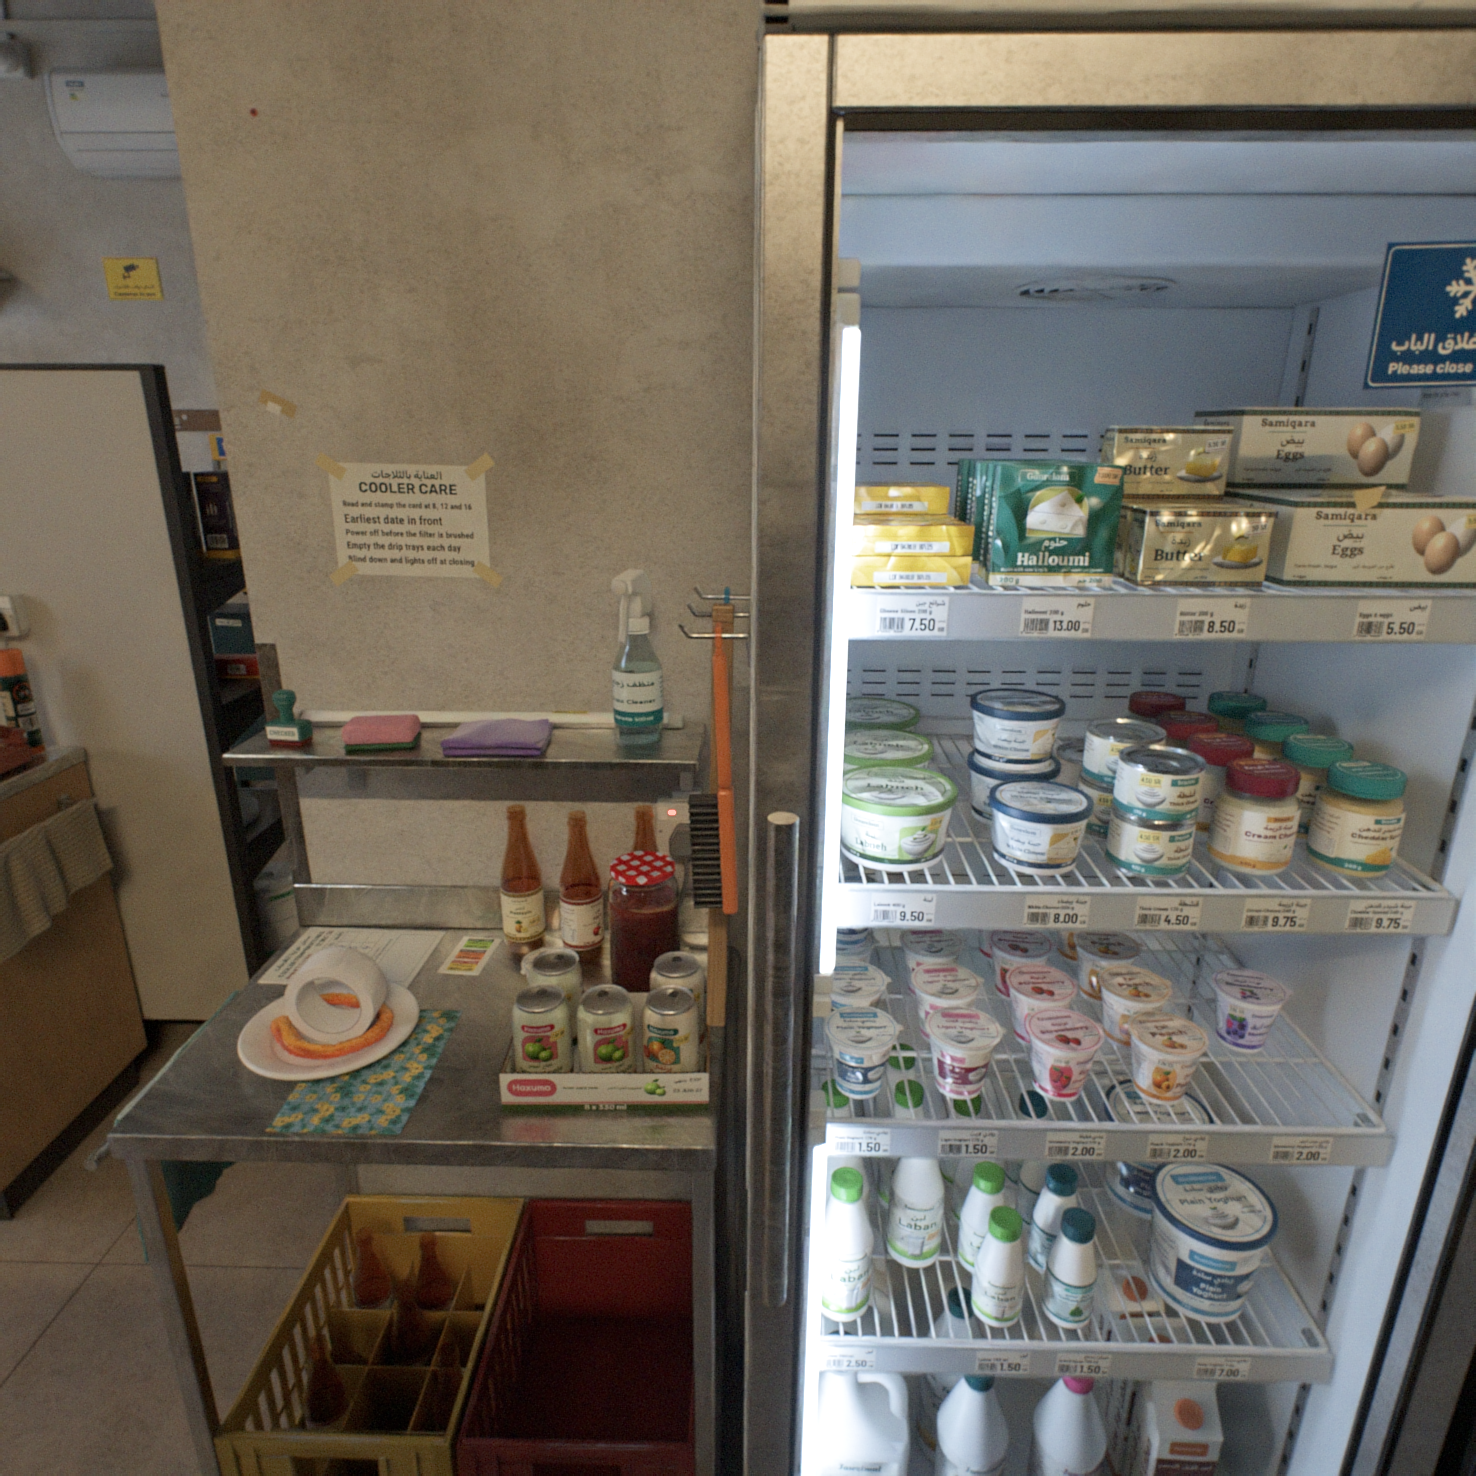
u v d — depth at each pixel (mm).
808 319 604
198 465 4372
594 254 1185
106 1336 1751
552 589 1317
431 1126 1047
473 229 1179
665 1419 1475
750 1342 877
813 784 705
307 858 1455
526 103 1136
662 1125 1050
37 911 1929
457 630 1339
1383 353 606
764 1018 723
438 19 1111
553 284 1197
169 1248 1104
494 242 1183
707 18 1105
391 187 1167
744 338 1211
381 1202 1567
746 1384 967
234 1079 1122
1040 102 564
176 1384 1664
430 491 1279
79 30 3827
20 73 3857
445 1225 1674
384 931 1448
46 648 2121
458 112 1140
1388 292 595
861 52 559
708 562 1301
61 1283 1859
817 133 572
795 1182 818
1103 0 548
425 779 1410
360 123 1146
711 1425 1164
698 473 1264
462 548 1301
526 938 1372
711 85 1125
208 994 2394
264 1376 1312
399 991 1258
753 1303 861
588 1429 1460
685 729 1334
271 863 2723
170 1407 1625
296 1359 1404
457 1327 1523
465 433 1255
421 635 1342
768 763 699
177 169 3885
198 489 2243
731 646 918
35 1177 2076
